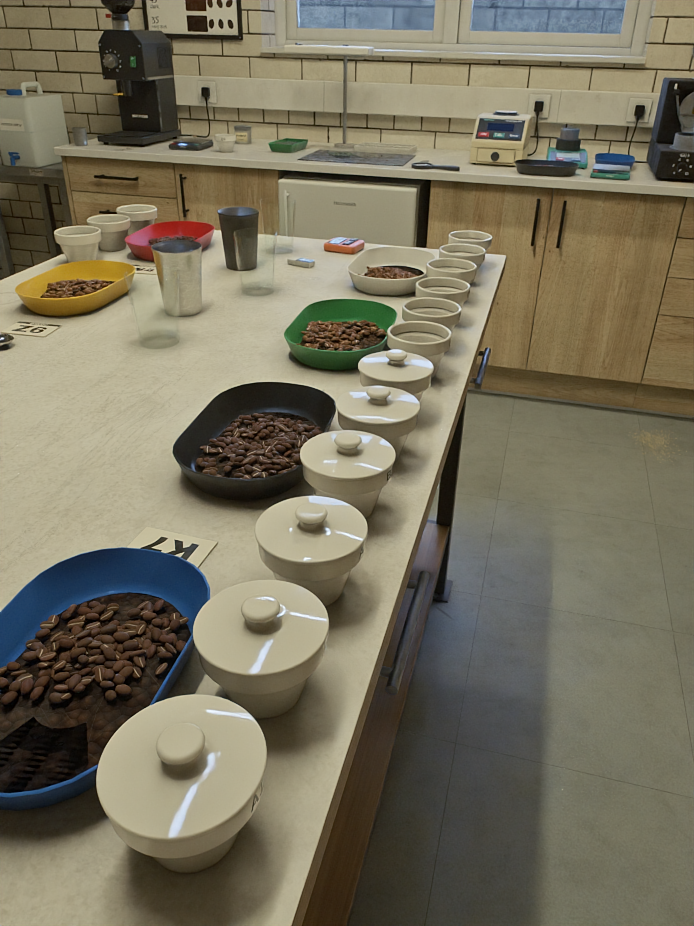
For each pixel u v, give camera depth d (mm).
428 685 1716
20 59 3473
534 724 1625
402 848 1372
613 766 1535
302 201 2817
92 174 3047
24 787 450
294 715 506
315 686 528
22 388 952
